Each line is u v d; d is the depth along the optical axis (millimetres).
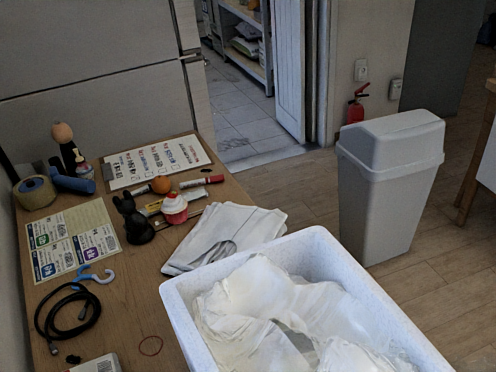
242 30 3181
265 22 2644
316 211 2216
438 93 2680
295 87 2377
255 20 2742
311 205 2247
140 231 939
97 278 896
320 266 684
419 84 2560
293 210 2223
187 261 884
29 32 985
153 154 1203
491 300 1847
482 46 3793
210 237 950
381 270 1956
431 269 1959
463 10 2294
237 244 918
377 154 1447
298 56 2175
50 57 1038
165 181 1050
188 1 1085
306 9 2051
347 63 2224
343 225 1924
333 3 1935
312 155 2552
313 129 2560
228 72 3411
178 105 1293
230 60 3585
